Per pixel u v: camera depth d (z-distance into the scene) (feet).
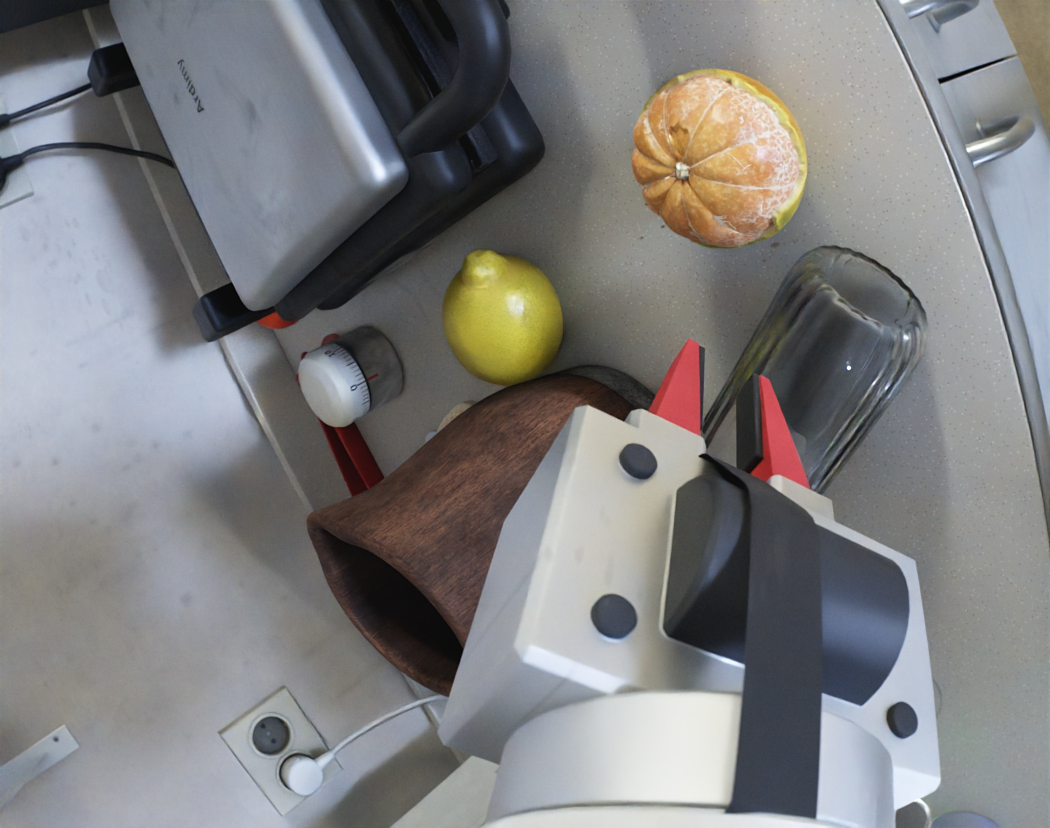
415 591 1.323
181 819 1.901
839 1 0.798
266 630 2.198
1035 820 1.083
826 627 0.307
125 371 2.039
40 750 1.675
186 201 2.127
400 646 1.251
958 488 0.994
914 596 0.390
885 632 0.311
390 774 2.366
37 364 1.868
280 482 2.306
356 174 1.026
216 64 1.144
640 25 1.014
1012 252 1.274
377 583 1.279
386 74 1.008
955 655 1.108
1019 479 0.912
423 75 1.121
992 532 0.976
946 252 0.864
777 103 0.838
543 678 0.289
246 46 1.061
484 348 1.282
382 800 2.328
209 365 2.211
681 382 0.513
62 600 1.821
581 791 0.253
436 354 1.742
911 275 0.916
